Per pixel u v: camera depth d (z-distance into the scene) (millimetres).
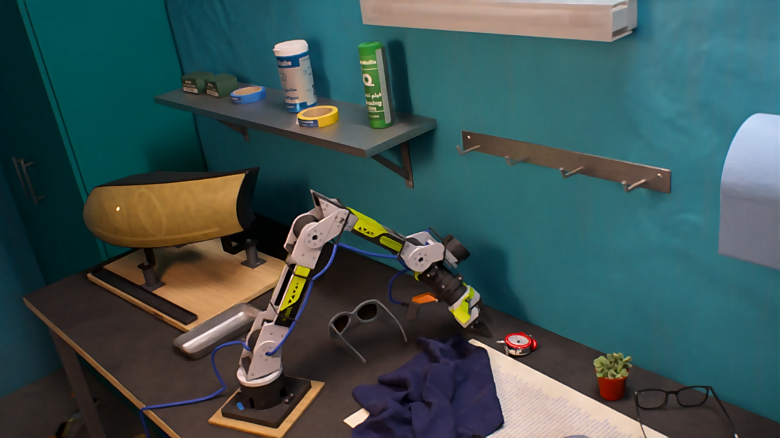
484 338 1746
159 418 1653
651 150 1376
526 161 1604
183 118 2658
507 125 1611
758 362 1378
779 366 1350
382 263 2163
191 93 2322
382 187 2025
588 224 1550
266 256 2236
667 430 1402
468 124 1696
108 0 2395
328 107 1887
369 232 1546
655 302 1499
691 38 1241
